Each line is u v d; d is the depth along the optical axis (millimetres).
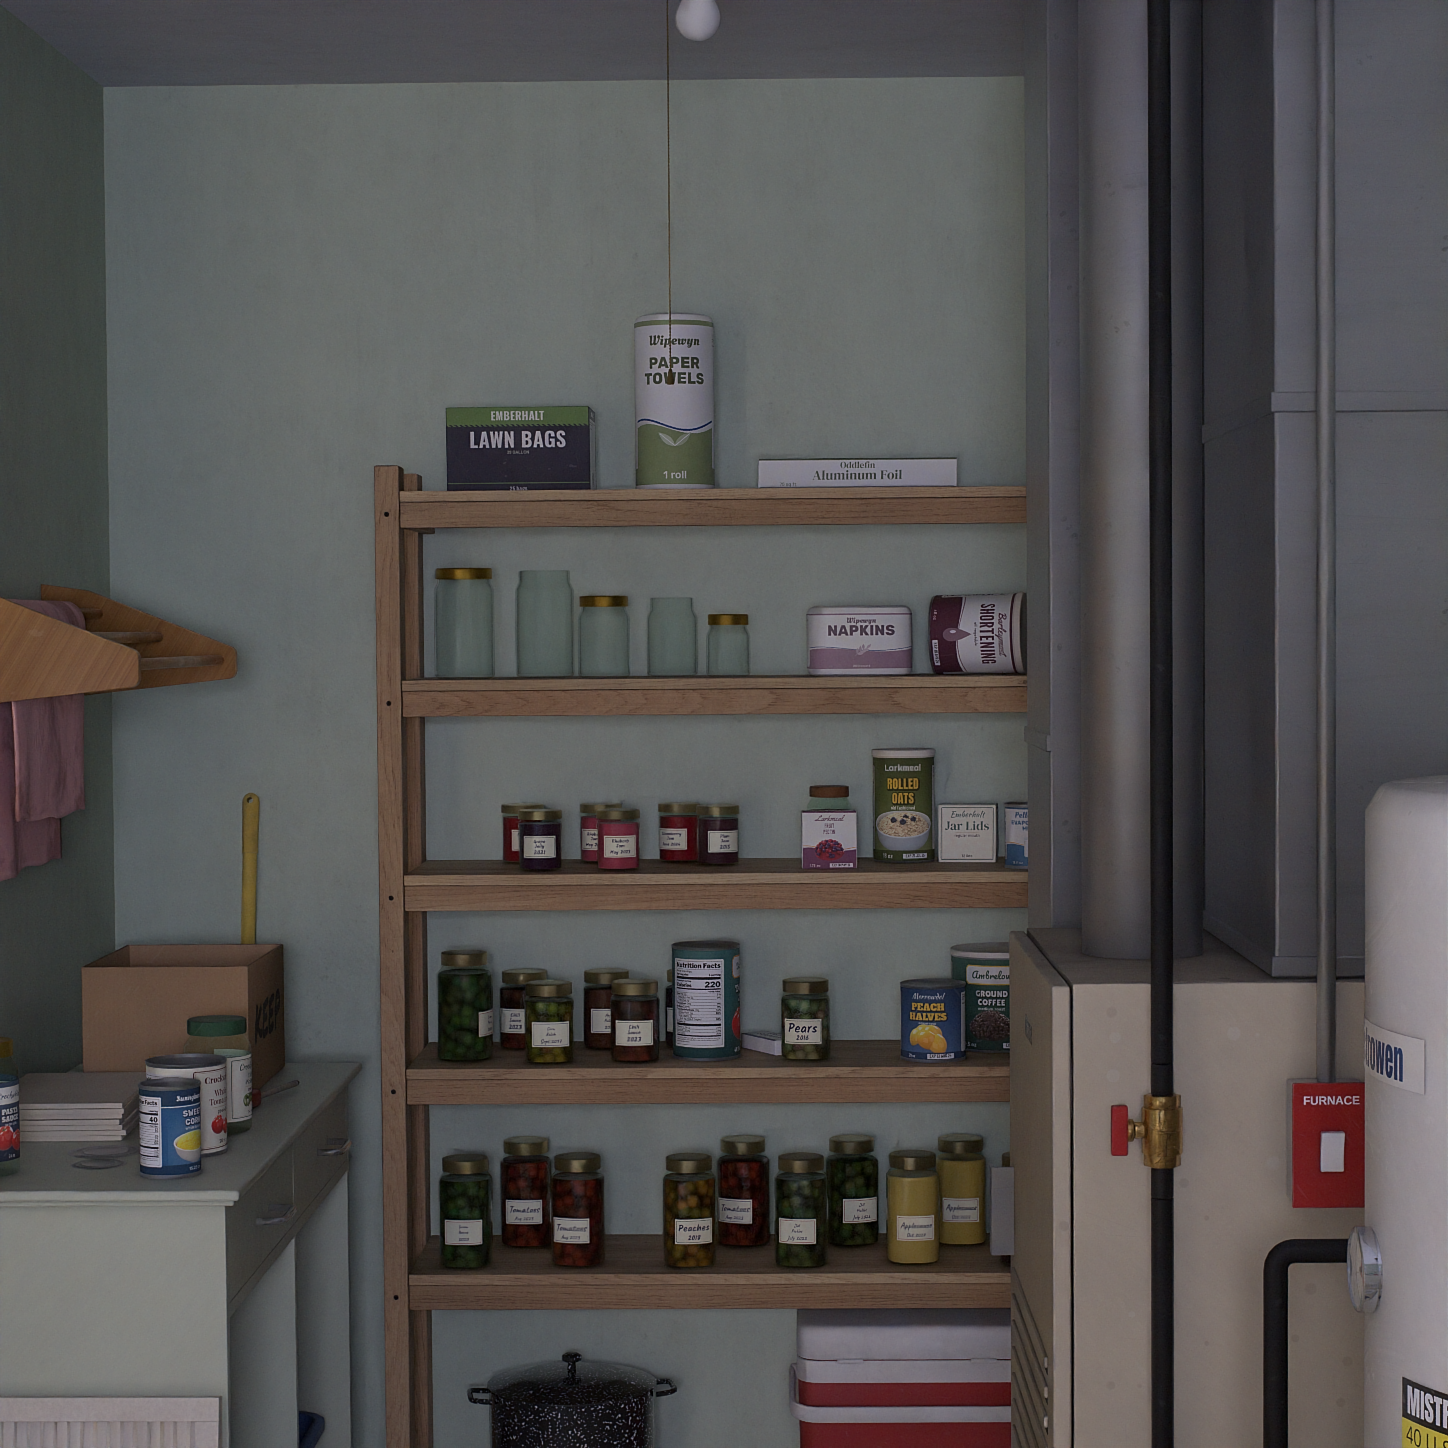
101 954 4726
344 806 4811
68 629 3686
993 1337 4534
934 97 4754
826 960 4806
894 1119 4813
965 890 4491
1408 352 2825
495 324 4779
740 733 4795
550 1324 4834
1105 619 3027
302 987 4822
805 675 4675
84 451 4634
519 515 4484
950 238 4762
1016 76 4751
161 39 4400
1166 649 2755
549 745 4801
